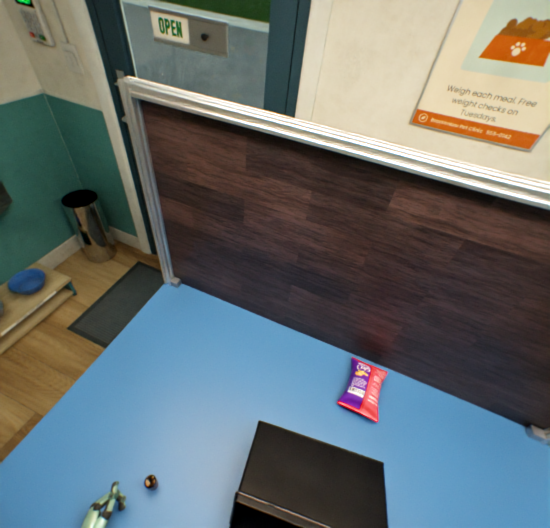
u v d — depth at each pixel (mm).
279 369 1007
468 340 823
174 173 857
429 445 889
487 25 851
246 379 975
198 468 802
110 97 1527
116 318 1887
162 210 979
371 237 738
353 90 1081
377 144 586
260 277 1000
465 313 771
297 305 1017
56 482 762
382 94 1053
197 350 1028
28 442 813
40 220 1921
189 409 898
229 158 754
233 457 825
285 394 953
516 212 577
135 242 2275
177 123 747
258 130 644
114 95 1511
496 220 600
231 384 959
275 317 1111
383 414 937
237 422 885
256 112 641
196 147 771
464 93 958
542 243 595
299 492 632
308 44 1035
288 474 655
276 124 620
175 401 910
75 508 733
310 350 1064
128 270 2157
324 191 709
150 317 1098
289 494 626
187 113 719
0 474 767
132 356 993
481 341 808
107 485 764
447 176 558
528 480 858
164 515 735
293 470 663
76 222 1922
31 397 1548
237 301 1142
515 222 589
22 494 745
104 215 2052
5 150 1622
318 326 1045
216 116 661
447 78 951
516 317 721
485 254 652
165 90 690
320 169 678
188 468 800
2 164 1631
